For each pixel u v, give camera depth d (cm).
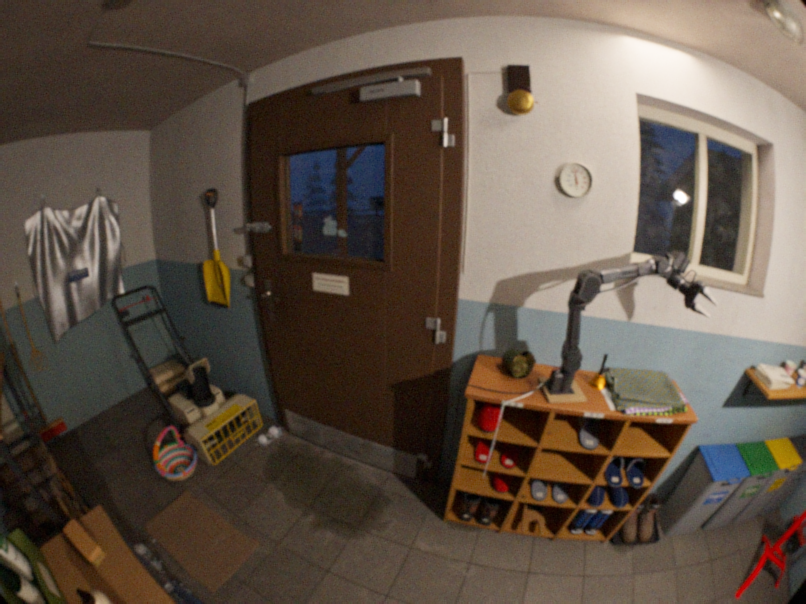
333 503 139.3
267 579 87.9
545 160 94.8
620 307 97.6
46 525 24.2
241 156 147.1
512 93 88.2
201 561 86.2
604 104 78.7
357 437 163.1
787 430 55.1
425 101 98.6
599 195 90.4
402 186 112.2
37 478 36.6
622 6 49.8
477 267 116.7
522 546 107.8
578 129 86.2
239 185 153.1
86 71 59.3
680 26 42.5
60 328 130.9
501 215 107.3
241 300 178.3
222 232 169.1
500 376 109.4
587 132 85.2
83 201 142.0
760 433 68.5
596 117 81.8
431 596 86.9
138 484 117.5
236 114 140.8
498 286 115.5
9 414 67.1
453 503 135.8
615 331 100.6
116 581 22.6
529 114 91.6
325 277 138.2
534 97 88.7
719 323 78.2
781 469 41.2
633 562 77.3
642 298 92.8
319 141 119.0
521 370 105.0
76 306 147.1
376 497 145.2
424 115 100.5
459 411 138.9
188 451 149.9
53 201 115.4
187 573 76.6
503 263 112.2
